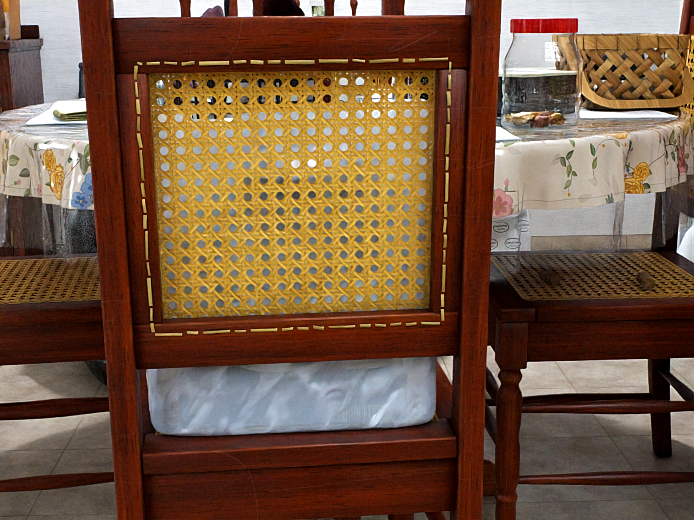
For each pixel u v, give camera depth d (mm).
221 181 1045
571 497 1956
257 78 1017
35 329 1655
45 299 1700
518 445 1705
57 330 1661
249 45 984
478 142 1031
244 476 1119
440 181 1049
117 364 1058
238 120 1029
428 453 1128
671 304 1645
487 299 1084
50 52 3743
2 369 2706
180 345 1071
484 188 1047
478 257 1069
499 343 1656
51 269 1907
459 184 1052
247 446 1108
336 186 1061
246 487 1122
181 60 981
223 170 1042
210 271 1075
